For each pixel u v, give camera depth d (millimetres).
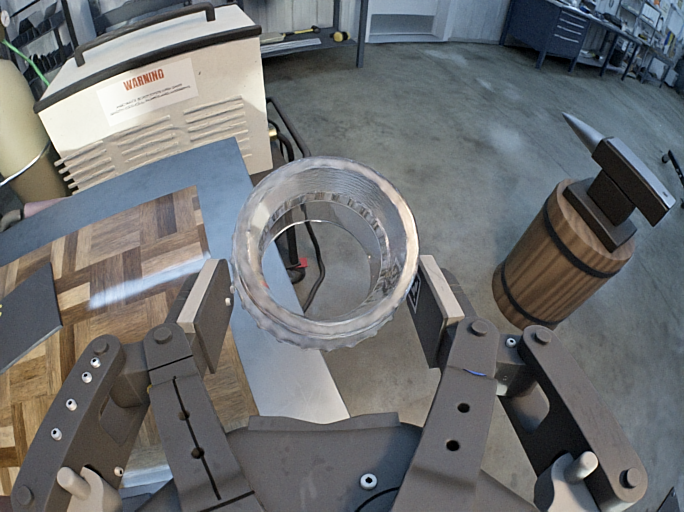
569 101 2600
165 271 309
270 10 2250
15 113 430
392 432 59
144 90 521
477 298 1301
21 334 241
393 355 1156
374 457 54
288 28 2457
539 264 1013
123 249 321
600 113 2598
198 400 57
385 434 59
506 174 1771
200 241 332
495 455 940
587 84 3098
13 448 173
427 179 1688
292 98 2106
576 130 838
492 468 913
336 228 1470
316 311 1242
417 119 2024
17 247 315
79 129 500
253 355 271
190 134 653
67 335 257
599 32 3595
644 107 3232
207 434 51
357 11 2539
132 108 536
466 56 2873
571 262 881
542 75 2911
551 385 66
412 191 1629
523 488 858
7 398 202
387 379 1105
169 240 331
